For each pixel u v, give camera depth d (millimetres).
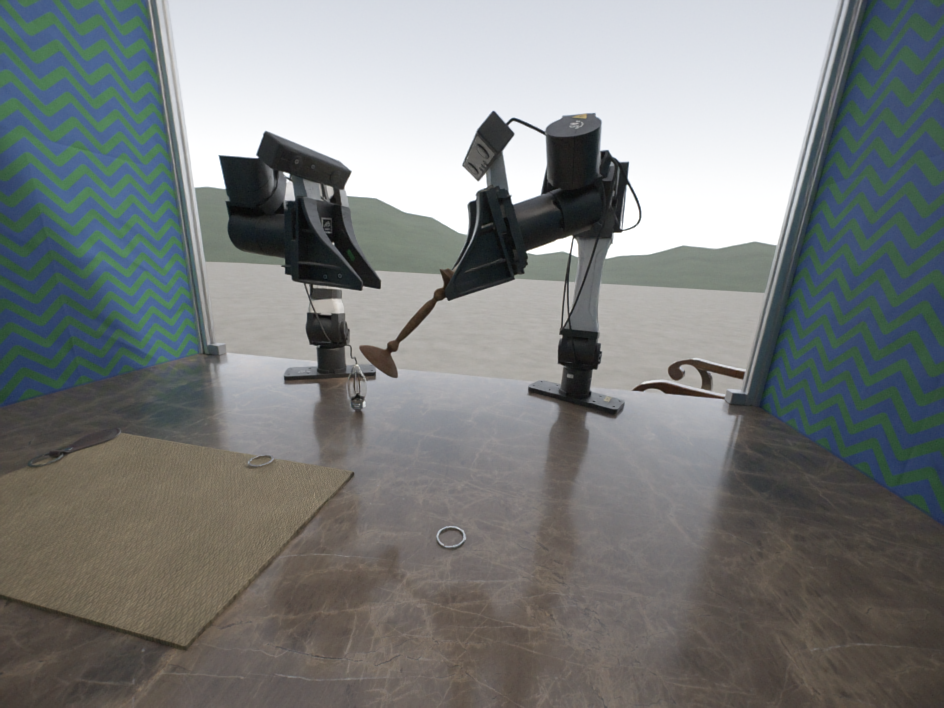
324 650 268
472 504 436
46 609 285
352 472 480
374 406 702
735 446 617
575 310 727
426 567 344
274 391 750
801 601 329
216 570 324
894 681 267
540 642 282
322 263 454
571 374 765
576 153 372
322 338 808
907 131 529
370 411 679
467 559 356
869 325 561
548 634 288
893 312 526
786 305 748
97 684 240
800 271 717
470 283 420
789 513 450
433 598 313
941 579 362
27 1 609
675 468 539
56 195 666
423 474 491
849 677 268
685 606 318
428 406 715
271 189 478
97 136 720
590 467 529
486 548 371
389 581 327
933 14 506
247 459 497
